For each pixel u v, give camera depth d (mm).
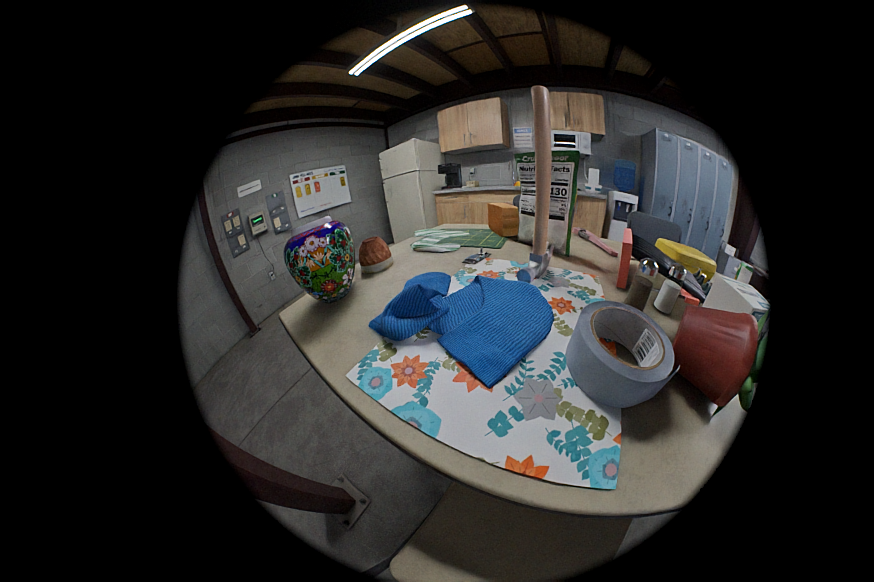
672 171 946
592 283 303
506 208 512
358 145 2133
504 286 284
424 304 214
